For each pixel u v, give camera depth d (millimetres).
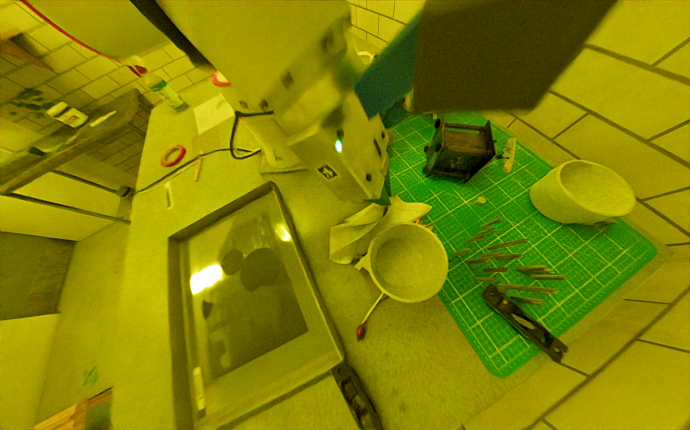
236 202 396
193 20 52
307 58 67
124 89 1050
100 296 1408
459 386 227
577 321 233
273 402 249
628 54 244
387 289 236
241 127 559
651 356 197
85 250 1673
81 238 1732
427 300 281
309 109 80
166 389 273
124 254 1567
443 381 233
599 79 282
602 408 183
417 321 270
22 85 820
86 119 964
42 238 1517
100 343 1227
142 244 416
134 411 264
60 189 1290
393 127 451
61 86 897
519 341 236
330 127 87
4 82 782
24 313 1241
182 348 288
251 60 60
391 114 470
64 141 907
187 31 57
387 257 302
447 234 318
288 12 52
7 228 1294
